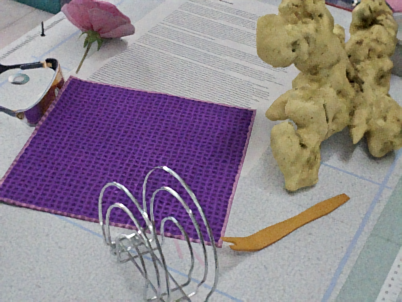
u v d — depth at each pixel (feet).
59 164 2.678
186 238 2.124
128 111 2.971
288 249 2.391
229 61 3.345
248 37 3.538
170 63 3.308
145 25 3.590
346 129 2.955
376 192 2.644
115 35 3.325
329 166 2.753
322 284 2.274
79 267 2.286
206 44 3.464
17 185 2.573
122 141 2.808
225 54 3.395
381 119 2.724
